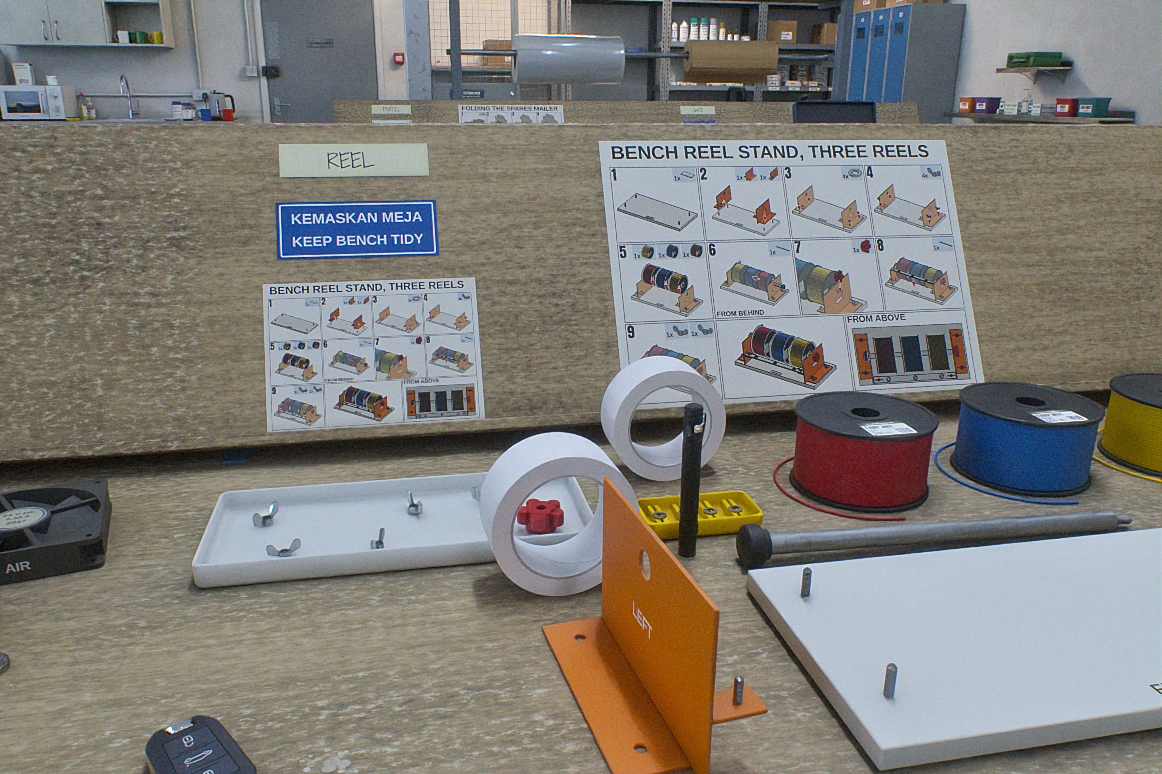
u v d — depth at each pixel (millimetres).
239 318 886
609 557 586
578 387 936
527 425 903
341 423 886
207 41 7701
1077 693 515
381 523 746
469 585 659
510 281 943
